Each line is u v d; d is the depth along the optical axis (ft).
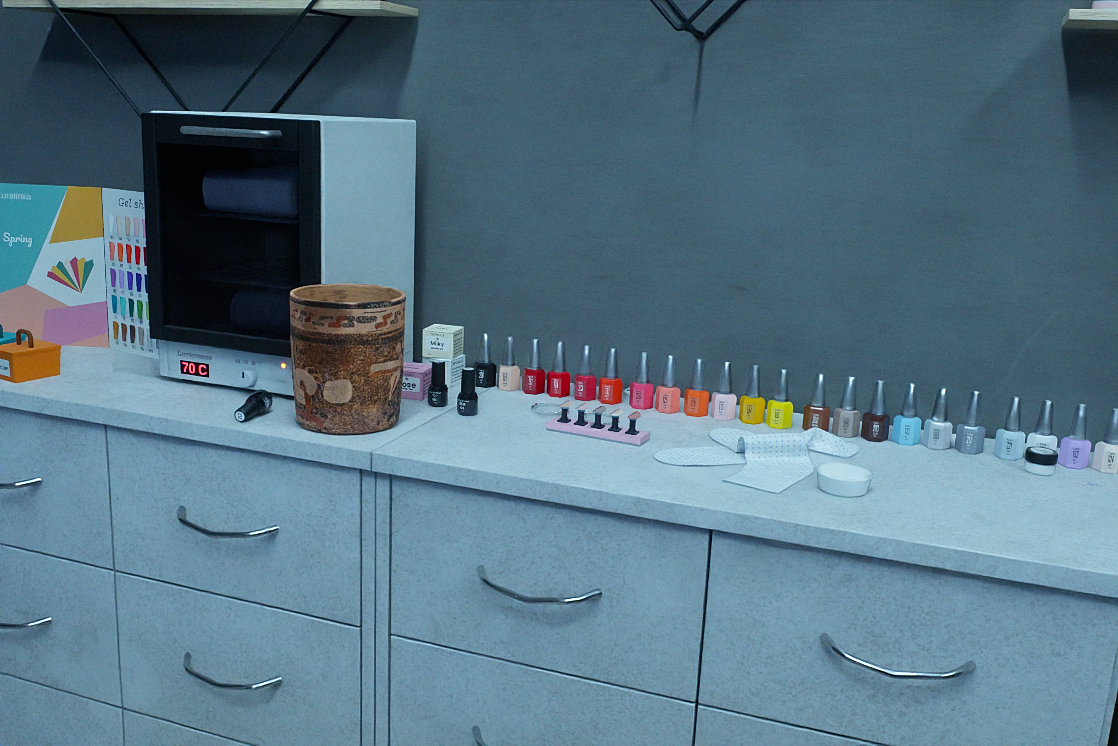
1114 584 3.441
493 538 4.253
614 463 4.314
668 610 4.051
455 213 5.643
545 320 5.586
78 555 5.059
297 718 4.790
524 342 5.652
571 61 5.265
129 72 6.181
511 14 5.322
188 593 4.866
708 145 5.115
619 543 4.066
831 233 4.999
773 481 4.158
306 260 4.731
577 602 4.074
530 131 5.410
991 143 4.685
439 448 4.404
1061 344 4.748
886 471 4.361
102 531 4.975
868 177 4.892
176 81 6.081
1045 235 4.683
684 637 4.050
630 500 3.972
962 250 4.814
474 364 5.414
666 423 4.905
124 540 4.938
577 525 4.113
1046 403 4.515
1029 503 4.057
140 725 5.142
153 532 4.866
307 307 4.394
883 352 5.024
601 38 5.190
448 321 5.783
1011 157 4.668
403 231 5.424
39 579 5.183
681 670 4.082
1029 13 4.532
